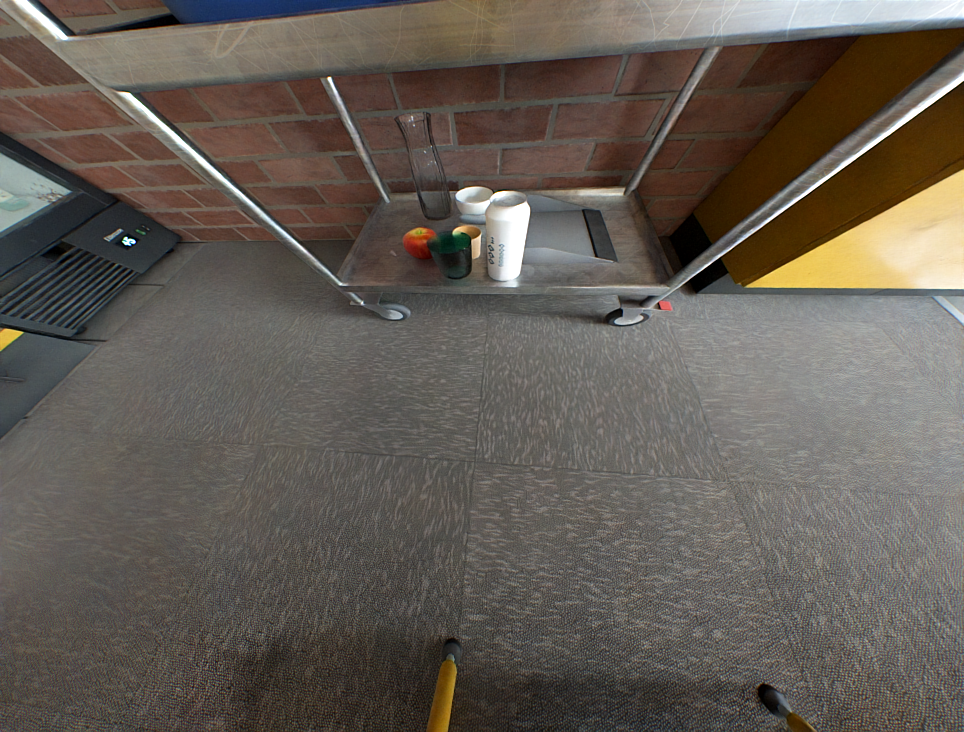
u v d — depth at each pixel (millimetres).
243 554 425
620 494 433
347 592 390
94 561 434
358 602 384
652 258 463
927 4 131
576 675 332
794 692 313
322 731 322
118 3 380
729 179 569
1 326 599
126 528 457
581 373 555
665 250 741
